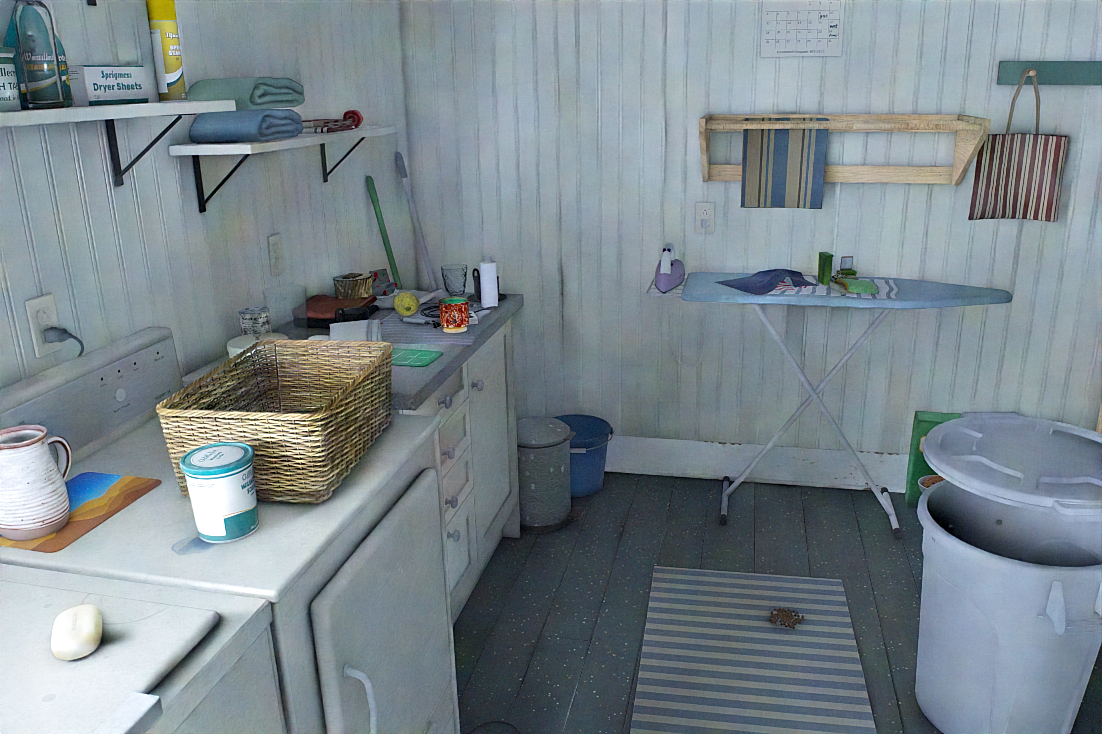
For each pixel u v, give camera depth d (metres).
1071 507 1.744
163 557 1.282
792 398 3.448
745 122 2.902
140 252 1.946
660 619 2.655
